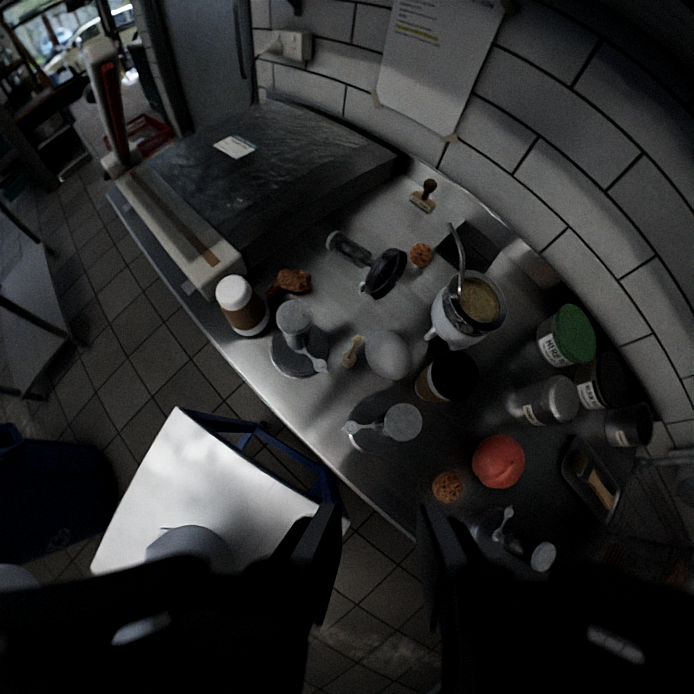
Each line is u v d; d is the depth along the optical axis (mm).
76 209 1534
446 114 387
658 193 203
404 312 451
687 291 236
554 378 341
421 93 382
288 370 384
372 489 360
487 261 494
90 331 1249
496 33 209
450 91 343
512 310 480
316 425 382
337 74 455
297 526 71
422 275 479
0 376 1046
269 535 388
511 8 156
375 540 1095
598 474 385
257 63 538
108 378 1187
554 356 425
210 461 417
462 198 508
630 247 299
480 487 371
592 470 374
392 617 960
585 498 361
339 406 393
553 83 219
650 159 184
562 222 386
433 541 54
